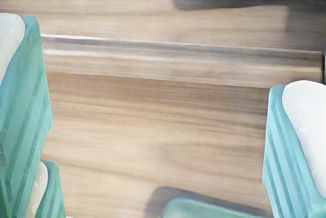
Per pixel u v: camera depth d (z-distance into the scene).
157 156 0.613
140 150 0.619
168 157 0.610
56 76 0.666
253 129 0.597
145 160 0.615
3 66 0.087
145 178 0.610
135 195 0.607
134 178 0.612
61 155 0.638
